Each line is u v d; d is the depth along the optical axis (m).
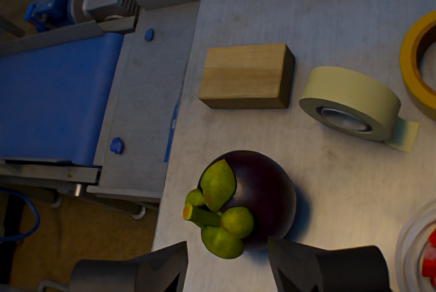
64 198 1.476
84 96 0.949
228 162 0.249
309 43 0.310
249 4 0.346
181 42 0.885
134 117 0.880
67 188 1.048
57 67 1.030
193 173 0.321
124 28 0.969
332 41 0.302
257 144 0.304
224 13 0.355
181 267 0.180
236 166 0.245
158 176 0.808
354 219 0.258
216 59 0.318
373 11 0.293
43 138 0.973
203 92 0.314
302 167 0.284
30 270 1.455
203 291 0.289
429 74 0.262
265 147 0.301
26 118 1.028
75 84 0.977
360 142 0.271
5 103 1.095
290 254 0.154
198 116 0.334
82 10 1.007
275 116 0.304
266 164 0.247
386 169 0.258
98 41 0.986
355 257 0.121
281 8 0.330
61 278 1.377
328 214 0.267
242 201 0.237
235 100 0.305
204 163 0.319
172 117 0.780
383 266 0.119
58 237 1.436
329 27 0.306
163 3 0.925
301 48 0.311
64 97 0.981
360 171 0.265
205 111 0.333
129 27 0.962
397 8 0.286
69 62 1.013
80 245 1.380
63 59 1.029
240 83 0.302
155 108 0.862
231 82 0.305
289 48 0.316
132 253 1.278
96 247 1.347
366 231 0.252
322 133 0.285
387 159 0.260
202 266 0.295
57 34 1.027
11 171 1.005
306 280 0.134
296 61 0.310
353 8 0.302
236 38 0.341
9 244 1.547
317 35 0.309
